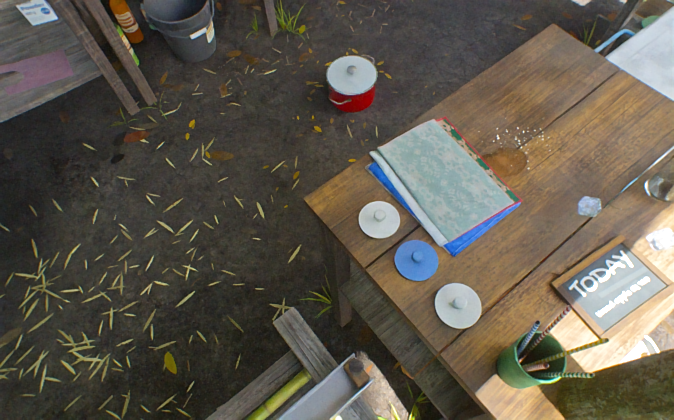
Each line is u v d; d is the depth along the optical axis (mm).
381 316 1232
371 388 1587
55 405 1587
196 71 2259
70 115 2147
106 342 1675
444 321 775
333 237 880
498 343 767
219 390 1594
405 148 931
